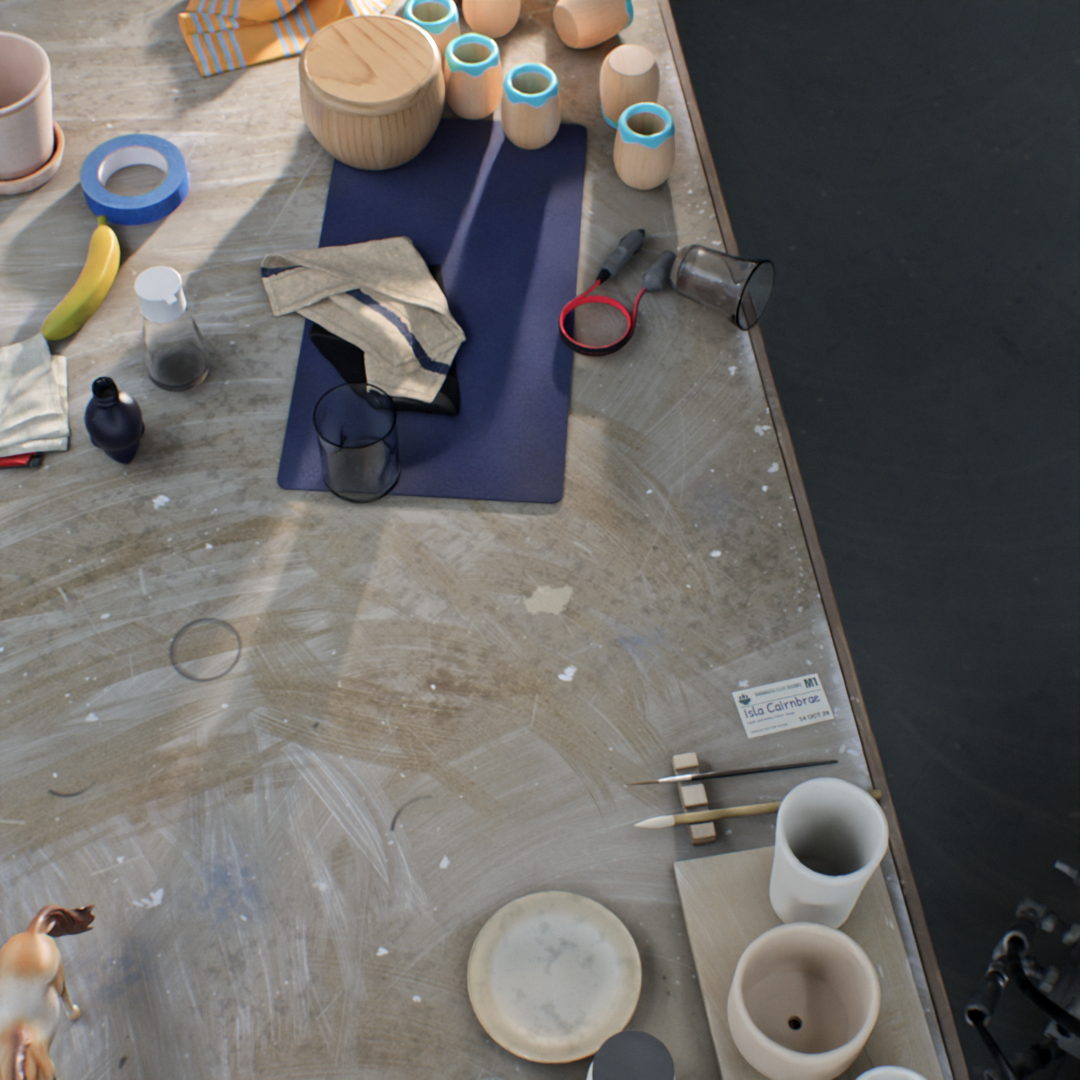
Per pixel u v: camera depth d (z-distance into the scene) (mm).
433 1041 1507
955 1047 1508
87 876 1587
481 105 2100
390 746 1662
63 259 1998
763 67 3523
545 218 2036
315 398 1887
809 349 3120
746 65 3526
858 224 3289
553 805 1630
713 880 1577
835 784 1481
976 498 2945
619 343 1917
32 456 1841
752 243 3260
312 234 2023
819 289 3199
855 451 2997
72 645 1719
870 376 3088
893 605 2827
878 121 3441
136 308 1959
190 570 1769
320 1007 1522
